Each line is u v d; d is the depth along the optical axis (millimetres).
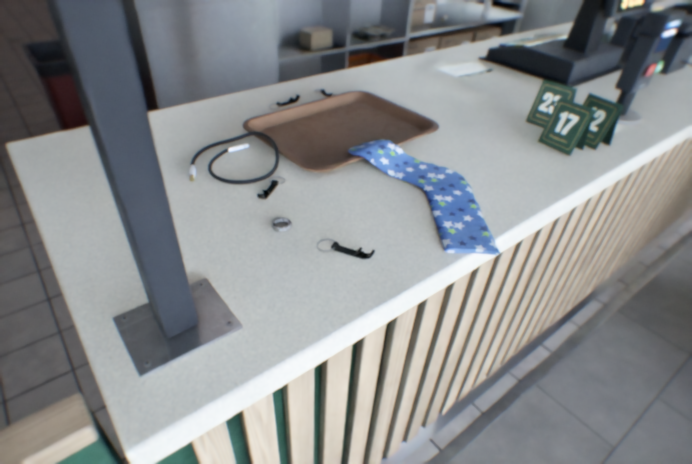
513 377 1527
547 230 850
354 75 1202
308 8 2734
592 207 957
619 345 1652
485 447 1329
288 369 476
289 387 554
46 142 842
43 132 2886
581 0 4172
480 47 1476
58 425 390
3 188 2348
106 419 1356
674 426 1403
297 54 2591
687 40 1254
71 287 543
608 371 1558
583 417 1416
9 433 383
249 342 488
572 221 920
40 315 1671
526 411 1427
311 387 590
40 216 656
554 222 871
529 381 1514
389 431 954
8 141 2771
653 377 1545
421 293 581
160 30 2029
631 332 1704
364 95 1046
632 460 1312
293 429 626
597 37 1235
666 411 1443
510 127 967
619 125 998
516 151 876
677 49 1258
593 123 889
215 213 676
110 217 660
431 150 865
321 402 664
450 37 3546
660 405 1459
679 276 1971
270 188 729
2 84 3534
